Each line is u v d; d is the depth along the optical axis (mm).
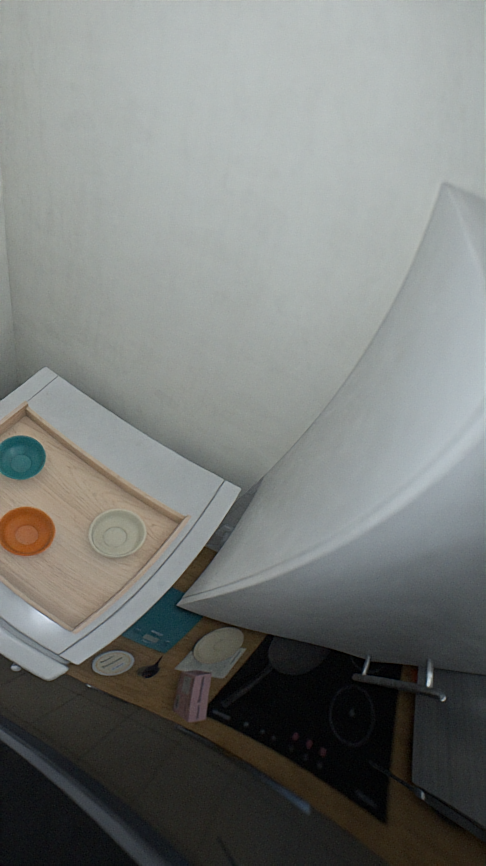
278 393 464
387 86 276
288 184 398
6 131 774
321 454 286
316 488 227
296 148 380
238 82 411
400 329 247
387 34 258
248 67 396
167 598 512
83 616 297
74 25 566
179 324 587
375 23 265
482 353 73
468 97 194
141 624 437
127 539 436
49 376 825
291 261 417
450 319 140
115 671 260
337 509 147
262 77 387
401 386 180
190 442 637
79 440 659
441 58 213
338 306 373
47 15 599
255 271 461
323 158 357
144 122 532
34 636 261
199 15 419
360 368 327
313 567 110
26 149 744
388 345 264
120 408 777
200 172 488
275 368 463
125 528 457
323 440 313
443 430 76
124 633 415
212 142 462
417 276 252
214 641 272
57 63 618
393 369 218
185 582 562
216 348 540
